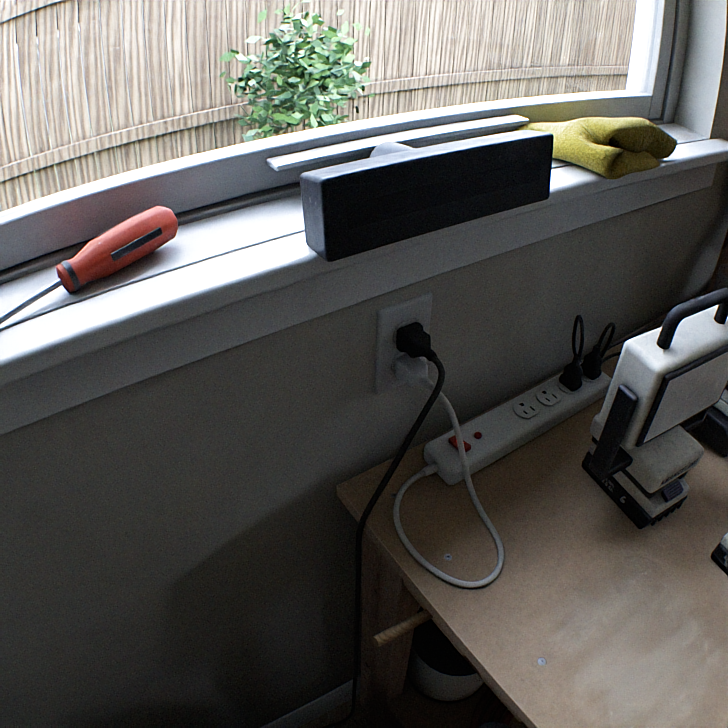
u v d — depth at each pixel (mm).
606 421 566
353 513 667
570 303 809
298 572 789
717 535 614
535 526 639
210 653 786
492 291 691
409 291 611
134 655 689
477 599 569
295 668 970
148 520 575
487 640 532
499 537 621
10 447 438
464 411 799
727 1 654
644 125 621
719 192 922
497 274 679
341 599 907
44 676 611
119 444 505
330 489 722
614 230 776
